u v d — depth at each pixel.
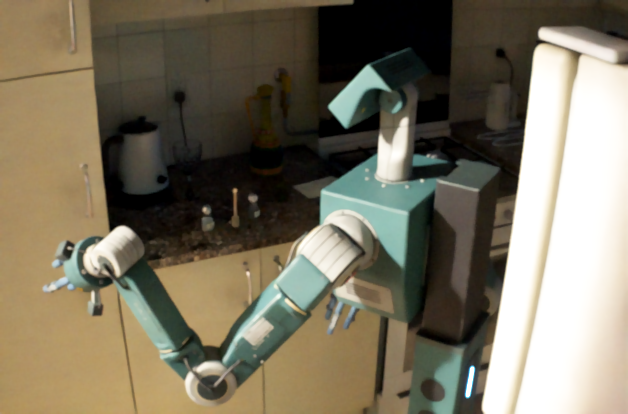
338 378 2.291
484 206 1.368
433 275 1.437
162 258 1.814
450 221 1.373
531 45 2.867
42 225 1.674
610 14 3.000
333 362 2.253
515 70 2.880
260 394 2.177
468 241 1.367
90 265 1.283
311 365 2.218
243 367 1.350
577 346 0.670
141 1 1.815
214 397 1.344
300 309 1.328
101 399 1.937
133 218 2.017
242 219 2.021
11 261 1.672
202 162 2.409
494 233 2.297
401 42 2.598
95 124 1.639
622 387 0.617
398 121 1.410
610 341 0.626
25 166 1.601
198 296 1.944
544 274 0.720
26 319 1.746
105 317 1.845
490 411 0.824
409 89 1.386
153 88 2.271
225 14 2.277
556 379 0.705
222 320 2.009
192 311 1.954
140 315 1.294
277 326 1.338
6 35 1.467
